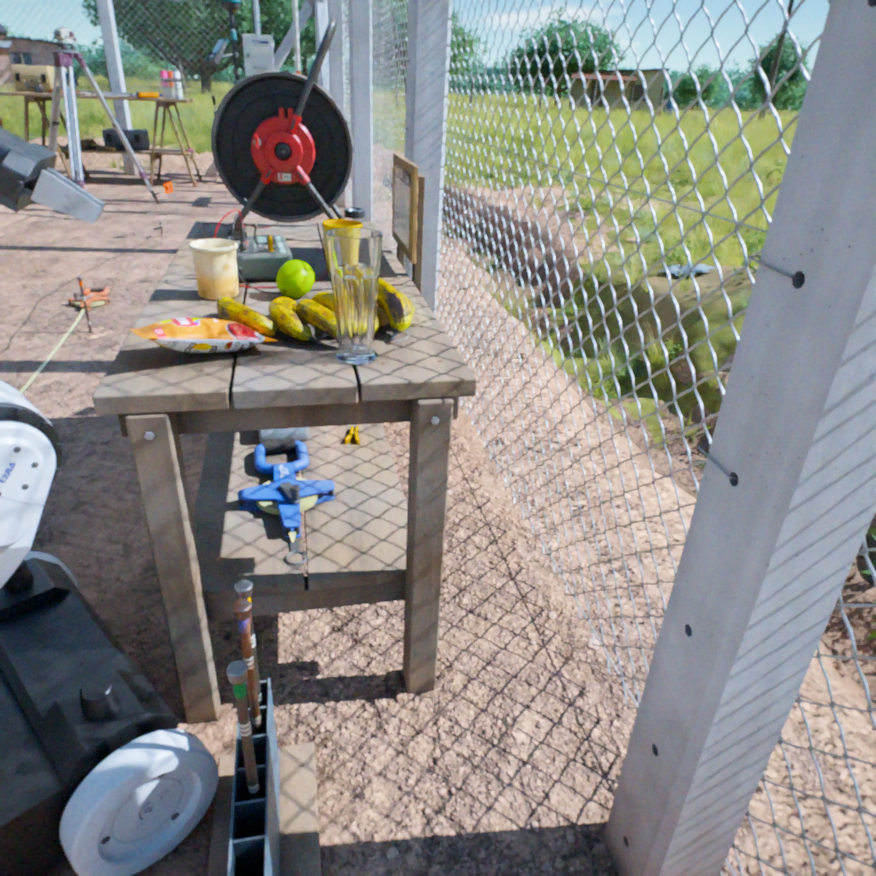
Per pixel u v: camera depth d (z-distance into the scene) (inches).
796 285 21.48
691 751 29.30
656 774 32.13
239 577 42.81
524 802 40.44
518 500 65.48
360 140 153.00
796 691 28.22
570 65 1908.03
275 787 35.34
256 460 54.24
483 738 44.31
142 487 35.00
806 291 20.91
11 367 95.72
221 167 61.99
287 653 50.15
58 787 33.00
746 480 24.32
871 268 19.02
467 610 55.12
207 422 36.28
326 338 40.92
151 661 48.89
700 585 27.55
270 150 61.13
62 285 132.75
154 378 34.43
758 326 23.16
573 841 38.45
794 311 21.46
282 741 43.46
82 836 31.80
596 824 39.41
